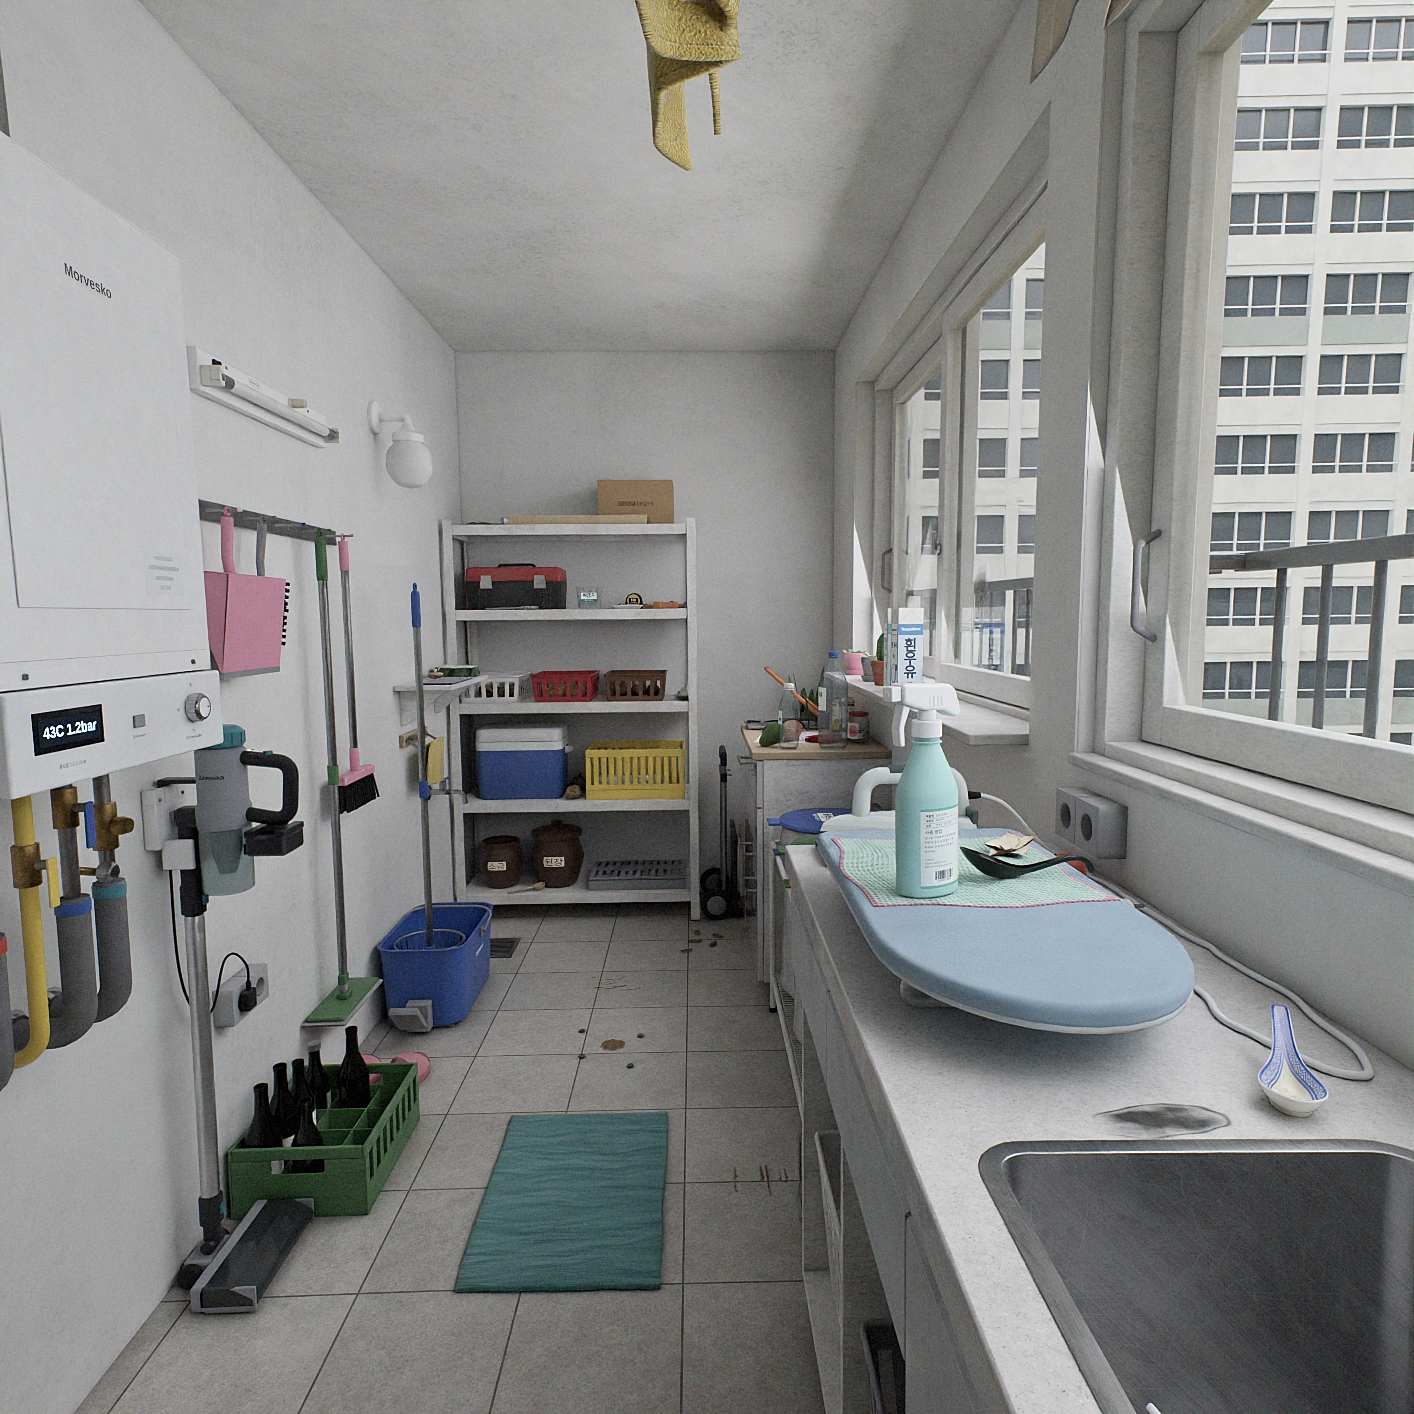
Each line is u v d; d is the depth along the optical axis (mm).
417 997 2755
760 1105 2329
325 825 2444
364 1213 1926
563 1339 1594
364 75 1907
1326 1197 678
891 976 996
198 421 1848
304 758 2318
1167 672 1362
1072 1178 673
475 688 3880
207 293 1894
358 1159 1913
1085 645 1458
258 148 2133
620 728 4021
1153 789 1201
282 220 2247
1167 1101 743
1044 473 1590
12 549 1020
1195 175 1288
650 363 3860
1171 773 1237
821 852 1300
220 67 1885
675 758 3689
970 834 1319
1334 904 887
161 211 1739
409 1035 2739
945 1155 670
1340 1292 686
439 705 3467
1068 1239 678
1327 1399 694
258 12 1717
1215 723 1229
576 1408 1459
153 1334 1627
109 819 1376
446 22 1740
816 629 3993
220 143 1962
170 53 1786
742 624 3984
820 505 3936
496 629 3965
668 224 2619
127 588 1216
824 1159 1500
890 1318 1189
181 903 1694
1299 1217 679
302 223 2361
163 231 1744
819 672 4013
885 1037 854
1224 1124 710
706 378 3871
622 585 3955
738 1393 1483
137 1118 1630
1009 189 1883
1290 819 995
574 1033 2737
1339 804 964
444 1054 2618
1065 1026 751
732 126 2104
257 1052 2065
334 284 2562
